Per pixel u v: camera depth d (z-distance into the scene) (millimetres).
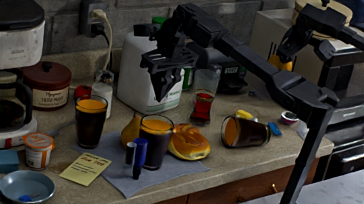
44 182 1531
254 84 2306
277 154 1848
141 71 1872
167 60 1452
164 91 1501
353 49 2081
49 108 1838
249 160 1795
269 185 1909
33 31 1535
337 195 1843
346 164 2029
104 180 1599
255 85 2303
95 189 1561
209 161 1756
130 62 1895
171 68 1468
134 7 2080
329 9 1799
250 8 2372
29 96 1590
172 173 1674
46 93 1814
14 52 1530
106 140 1759
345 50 2060
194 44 2133
